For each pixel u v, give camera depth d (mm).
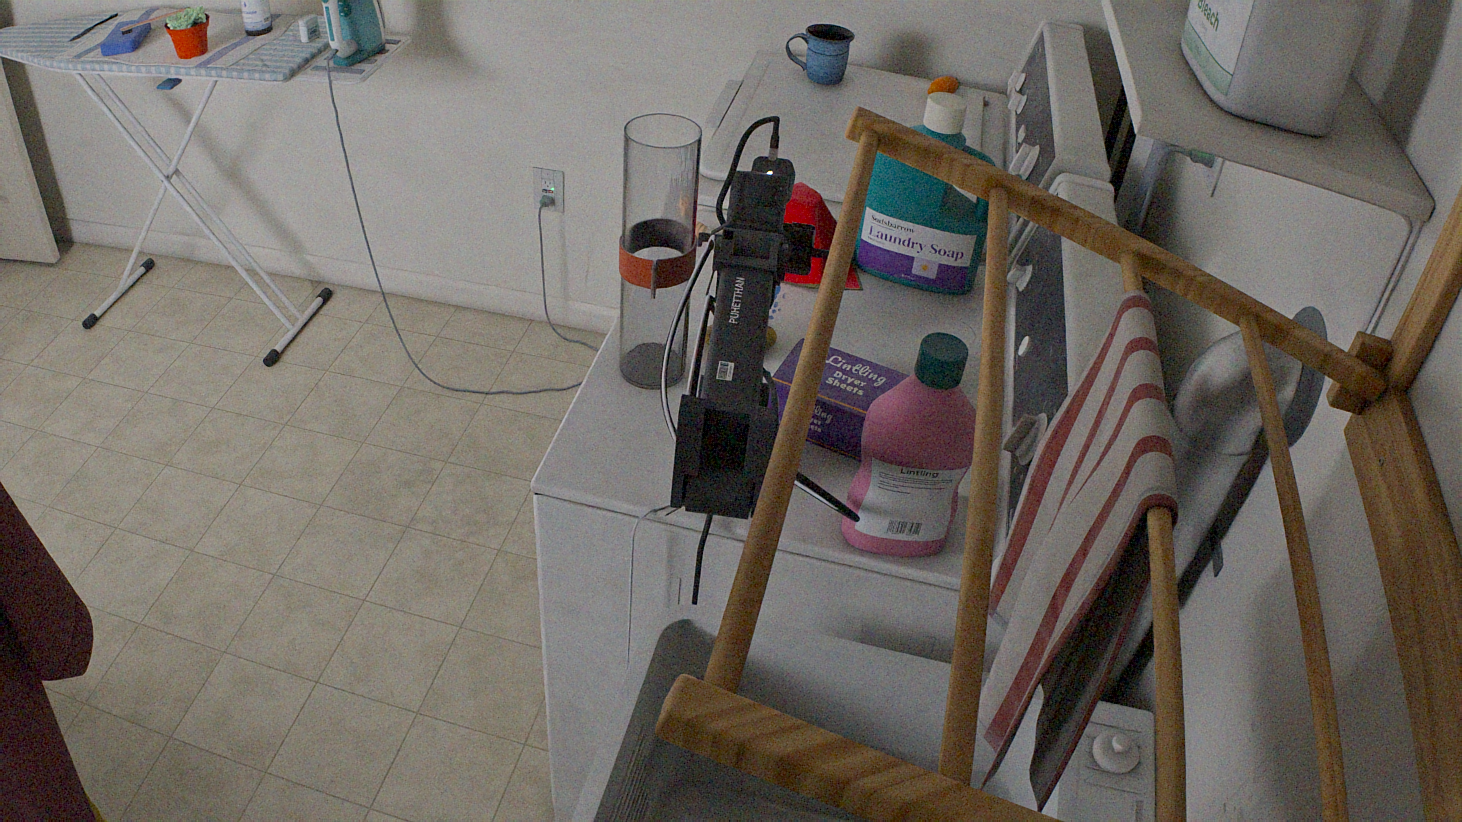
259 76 2224
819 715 1251
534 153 2667
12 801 513
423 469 2602
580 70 2468
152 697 2117
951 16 2111
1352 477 797
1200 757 1013
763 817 1381
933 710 1189
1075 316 1238
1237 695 957
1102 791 1044
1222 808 919
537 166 2691
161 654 2195
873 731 1242
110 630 2235
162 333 2991
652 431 1356
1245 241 1182
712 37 2315
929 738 1221
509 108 2595
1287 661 858
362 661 2200
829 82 2058
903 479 1126
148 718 2081
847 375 1328
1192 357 1342
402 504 2519
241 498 2525
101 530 2443
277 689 2144
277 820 1934
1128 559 636
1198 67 796
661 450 1332
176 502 2513
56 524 2454
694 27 2310
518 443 2671
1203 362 989
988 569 480
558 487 1285
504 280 2981
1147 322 660
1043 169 1609
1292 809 770
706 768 1385
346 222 2999
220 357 2909
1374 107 823
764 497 475
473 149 2710
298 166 2906
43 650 522
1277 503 960
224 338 2971
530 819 1955
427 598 2322
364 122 2743
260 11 2332
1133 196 1623
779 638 1187
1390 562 672
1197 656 1099
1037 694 1132
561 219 2784
